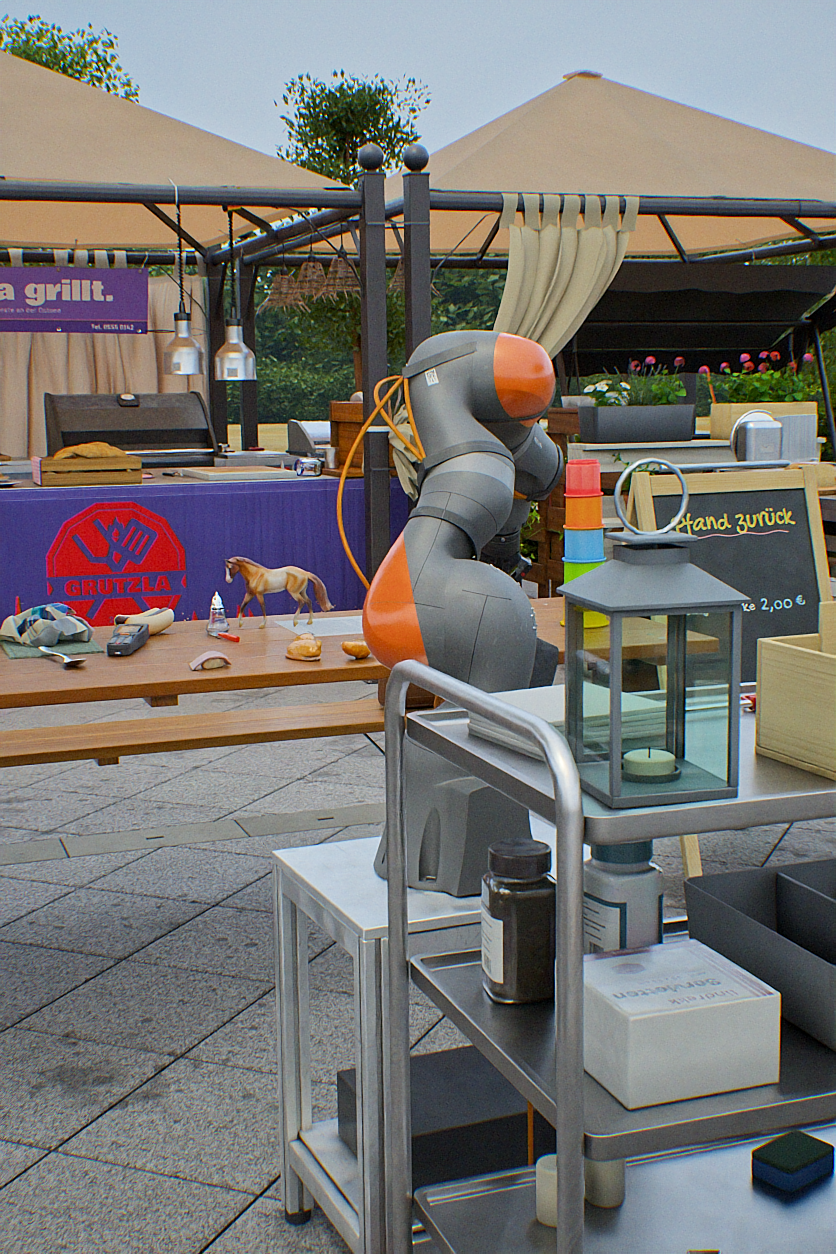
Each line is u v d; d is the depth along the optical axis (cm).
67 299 911.1
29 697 263.7
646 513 387.5
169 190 631.4
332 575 702.3
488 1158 220.2
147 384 944.9
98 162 649.4
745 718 186.3
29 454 933.2
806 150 787.8
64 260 909.6
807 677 159.3
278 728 369.9
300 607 330.5
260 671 278.9
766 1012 155.4
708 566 394.3
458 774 214.7
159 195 630.4
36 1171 258.1
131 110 697.5
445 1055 240.5
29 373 926.3
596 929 182.2
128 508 667.8
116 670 282.0
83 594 665.9
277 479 693.6
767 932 172.5
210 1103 281.5
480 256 983.4
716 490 397.3
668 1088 152.6
